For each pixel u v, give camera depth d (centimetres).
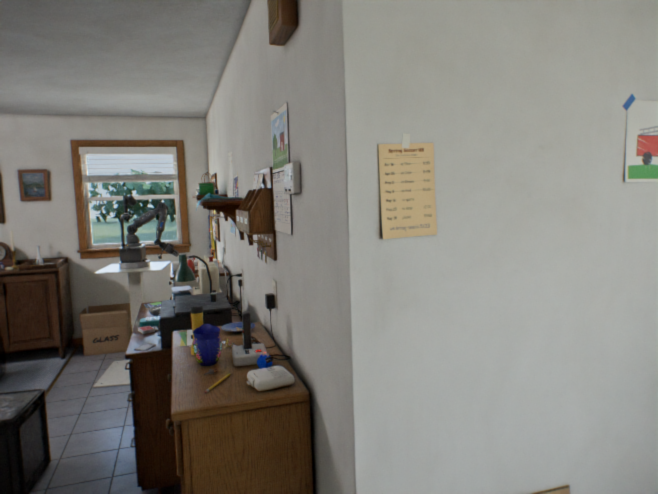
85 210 501.0
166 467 242.3
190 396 149.2
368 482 119.8
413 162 115.9
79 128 490.4
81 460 281.8
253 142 234.0
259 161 221.1
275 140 181.8
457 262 121.8
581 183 130.6
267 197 192.6
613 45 129.7
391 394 119.6
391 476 121.5
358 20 109.2
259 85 209.7
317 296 141.2
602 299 136.0
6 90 373.5
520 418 131.4
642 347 141.7
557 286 131.2
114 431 315.6
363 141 112.0
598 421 139.3
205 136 525.7
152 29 248.9
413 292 118.9
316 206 136.6
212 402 144.3
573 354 134.7
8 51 278.2
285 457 150.8
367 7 109.5
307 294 152.1
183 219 524.9
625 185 134.9
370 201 113.7
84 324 468.2
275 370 159.2
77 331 505.7
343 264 117.2
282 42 158.0
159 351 235.6
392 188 114.8
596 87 129.3
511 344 128.5
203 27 248.1
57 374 422.9
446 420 124.7
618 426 141.6
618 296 137.5
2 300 441.4
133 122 504.1
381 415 119.3
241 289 314.5
